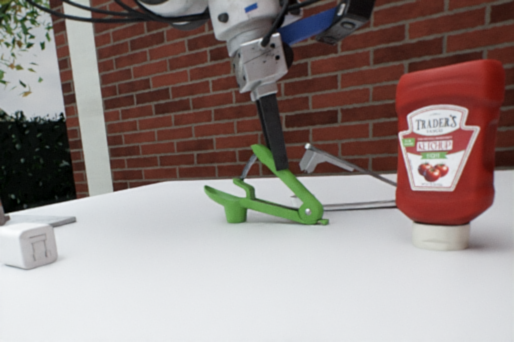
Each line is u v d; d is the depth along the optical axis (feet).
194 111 6.132
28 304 1.098
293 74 5.229
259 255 1.375
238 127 5.805
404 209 1.313
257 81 1.614
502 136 4.231
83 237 1.931
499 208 1.783
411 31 4.451
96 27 6.777
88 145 7.490
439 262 1.151
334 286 1.038
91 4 6.726
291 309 0.922
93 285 1.210
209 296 1.043
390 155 4.835
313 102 5.173
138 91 6.608
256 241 1.570
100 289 1.169
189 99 6.132
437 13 4.293
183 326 0.882
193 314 0.940
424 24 4.374
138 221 2.238
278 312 0.912
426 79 1.184
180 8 1.741
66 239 1.918
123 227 2.098
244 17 1.564
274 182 3.642
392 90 4.674
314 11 4.930
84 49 7.025
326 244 1.441
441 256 1.202
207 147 6.150
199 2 1.815
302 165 2.084
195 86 6.028
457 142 1.161
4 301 1.138
